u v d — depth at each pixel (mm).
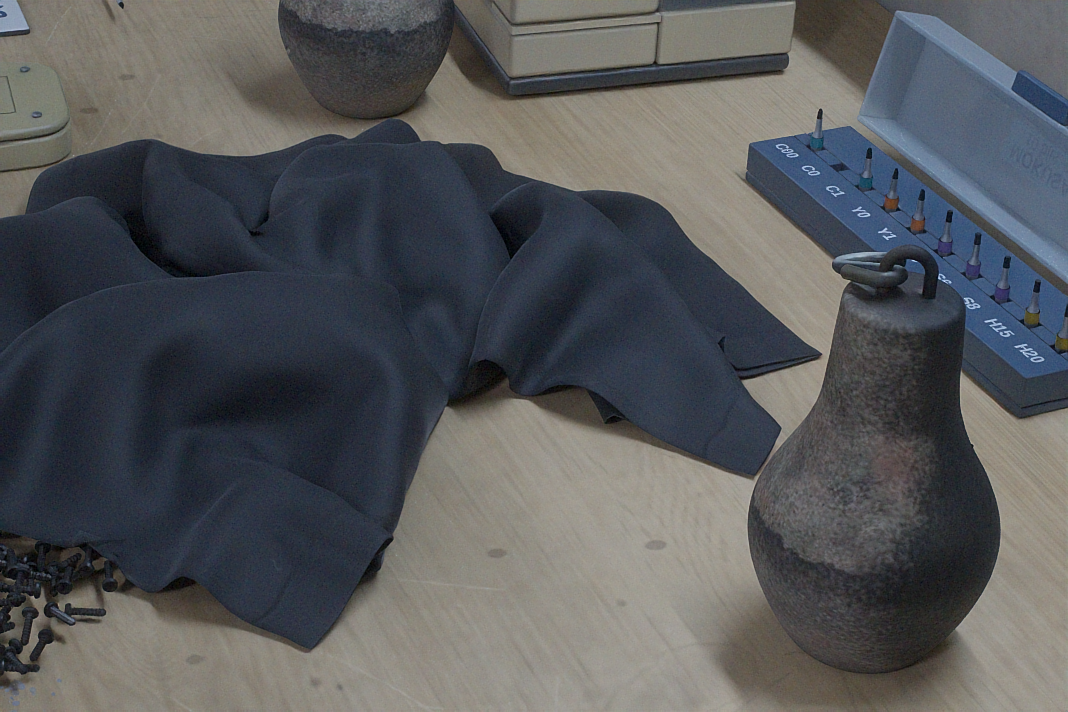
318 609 698
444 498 757
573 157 963
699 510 758
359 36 947
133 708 665
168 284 773
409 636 697
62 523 728
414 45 956
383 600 711
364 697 673
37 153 931
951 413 656
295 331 763
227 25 1057
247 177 887
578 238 827
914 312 642
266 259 816
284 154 929
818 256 902
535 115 994
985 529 667
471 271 837
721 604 717
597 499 760
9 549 703
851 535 655
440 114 991
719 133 988
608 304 826
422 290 838
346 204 856
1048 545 750
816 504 660
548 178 947
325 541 709
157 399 757
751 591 723
